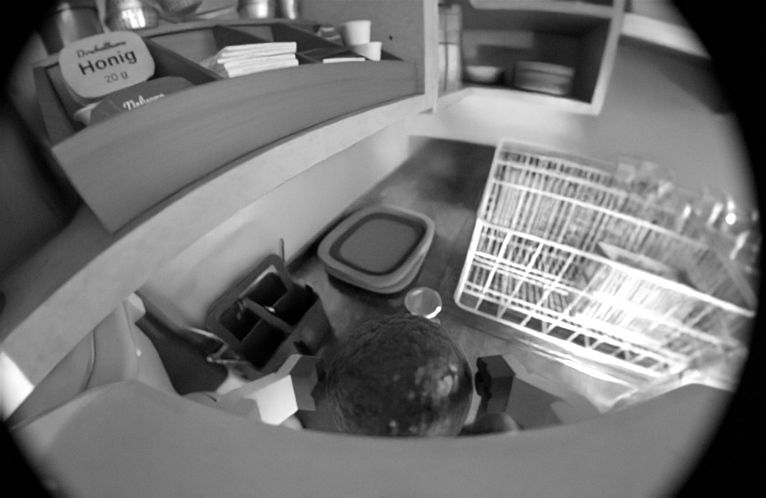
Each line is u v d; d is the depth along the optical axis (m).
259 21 0.163
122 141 0.052
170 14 0.115
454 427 0.065
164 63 0.091
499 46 0.491
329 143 0.128
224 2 0.212
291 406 0.078
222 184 0.083
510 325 0.376
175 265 0.310
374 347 0.079
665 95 0.297
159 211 0.065
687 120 0.285
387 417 0.062
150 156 0.062
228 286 0.411
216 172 0.085
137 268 0.062
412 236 0.566
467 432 0.267
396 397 0.064
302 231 0.551
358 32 0.168
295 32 0.172
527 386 0.060
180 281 0.323
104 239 0.058
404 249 0.534
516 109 0.589
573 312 0.335
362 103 0.155
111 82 0.076
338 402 0.074
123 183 0.057
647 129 0.377
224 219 0.088
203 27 0.128
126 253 0.058
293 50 0.112
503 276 0.445
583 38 0.327
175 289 0.318
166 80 0.072
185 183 0.077
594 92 0.284
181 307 0.334
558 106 0.339
